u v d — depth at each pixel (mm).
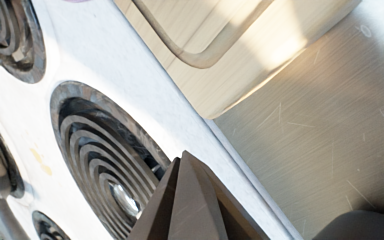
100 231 714
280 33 232
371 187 308
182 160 184
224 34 262
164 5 281
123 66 444
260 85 307
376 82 268
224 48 268
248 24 246
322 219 356
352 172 313
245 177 398
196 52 282
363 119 286
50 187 779
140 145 573
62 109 584
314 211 357
